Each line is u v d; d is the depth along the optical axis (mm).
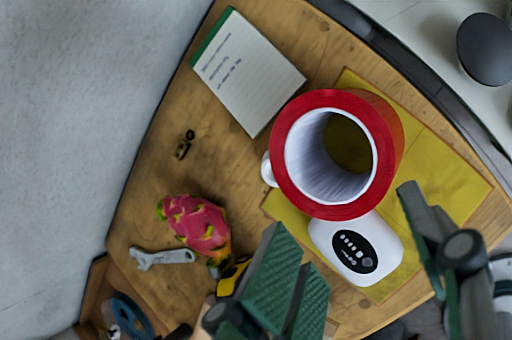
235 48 384
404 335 1300
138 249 621
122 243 668
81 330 1035
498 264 944
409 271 338
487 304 65
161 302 647
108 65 356
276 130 279
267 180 365
